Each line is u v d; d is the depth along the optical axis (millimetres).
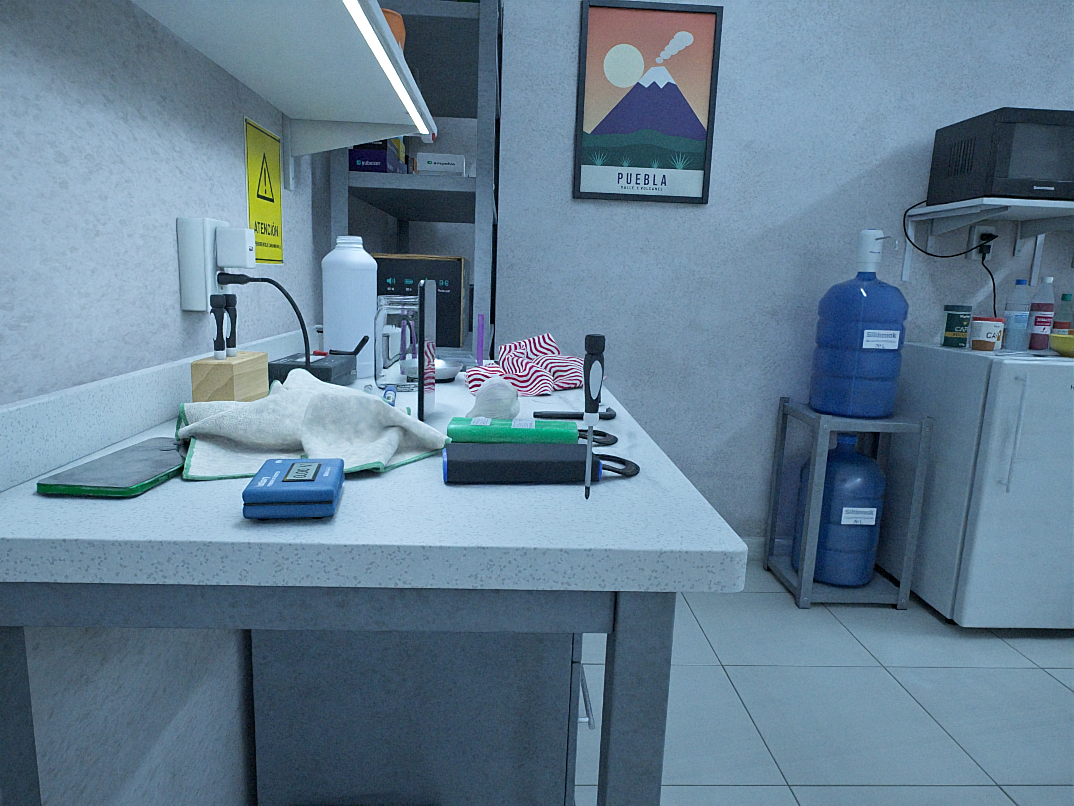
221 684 1024
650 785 492
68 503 492
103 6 680
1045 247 2448
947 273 2448
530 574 449
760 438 2525
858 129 2346
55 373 624
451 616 470
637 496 559
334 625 467
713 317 2438
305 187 1372
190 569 437
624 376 2461
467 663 1099
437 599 467
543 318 2411
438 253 2355
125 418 672
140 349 768
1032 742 1612
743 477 2549
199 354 917
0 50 545
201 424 627
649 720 483
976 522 2015
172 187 830
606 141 2307
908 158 2371
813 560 2211
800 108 2325
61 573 434
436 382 1095
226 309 768
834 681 1832
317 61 885
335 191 1410
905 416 2268
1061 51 2331
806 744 1575
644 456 688
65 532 439
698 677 1826
